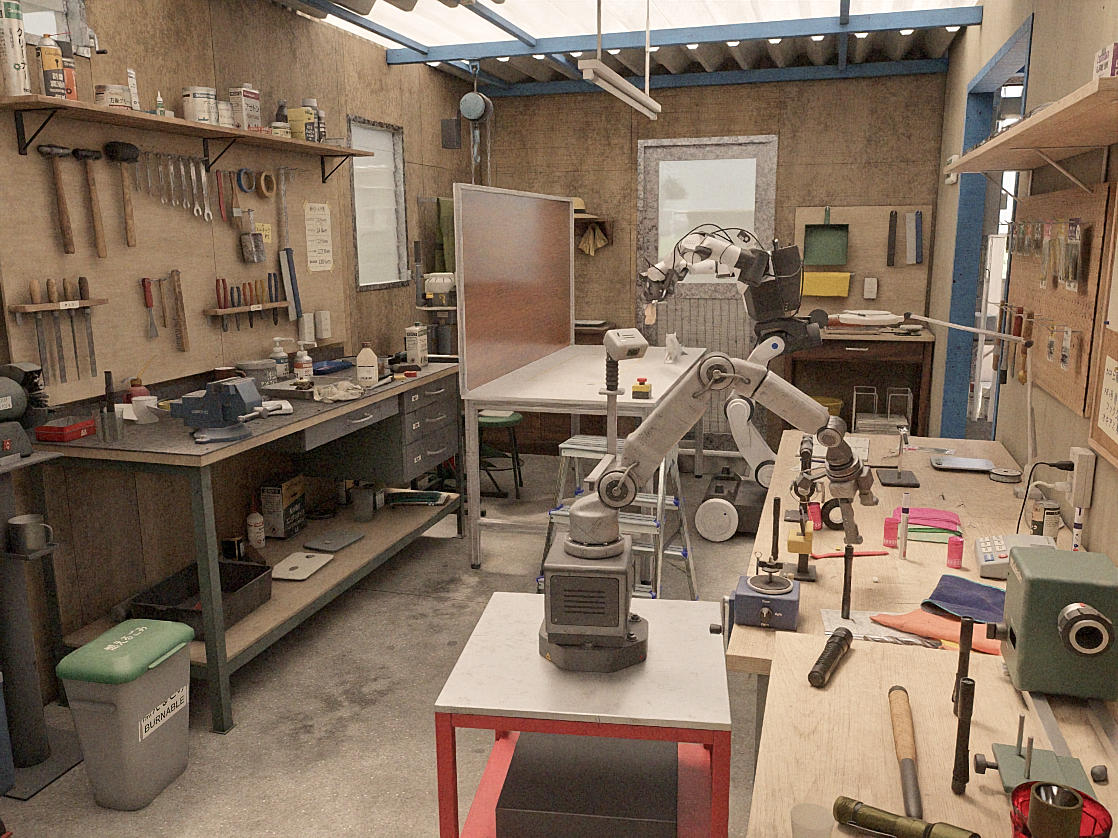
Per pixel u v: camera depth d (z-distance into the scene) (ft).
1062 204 7.381
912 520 6.821
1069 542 6.608
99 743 7.357
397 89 15.832
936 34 15.206
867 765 3.531
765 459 14.247
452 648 10.419
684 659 5.977
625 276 19.270
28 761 8.098
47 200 8.749
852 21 13.223
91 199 9.149
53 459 8.633
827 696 4.059
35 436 8.786
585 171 19.074
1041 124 5.123
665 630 6.416
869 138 17.378
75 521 9.458
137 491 10.294
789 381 17.301
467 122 18.880
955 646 4.809
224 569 10.261
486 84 19.184
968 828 3.154
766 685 4.952
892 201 17.480
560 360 15.640
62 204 8.775
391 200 16.108
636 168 18.757
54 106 8.145
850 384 18.378
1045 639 3.871
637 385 11.919
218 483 11.671
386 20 13.448
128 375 9.878
